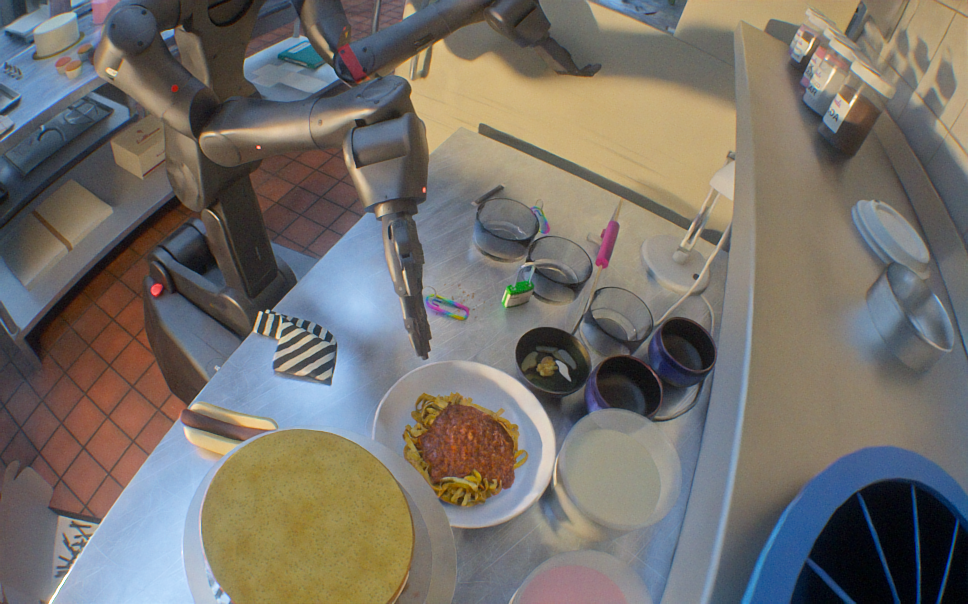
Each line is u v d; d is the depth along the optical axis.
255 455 0.435
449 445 0.683
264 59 2.639
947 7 0.417
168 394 1.517
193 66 0.799
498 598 0.593
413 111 0.673
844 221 0.350
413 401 0.738
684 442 0.809
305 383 0.727
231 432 0.610
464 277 0.931
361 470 0.455
